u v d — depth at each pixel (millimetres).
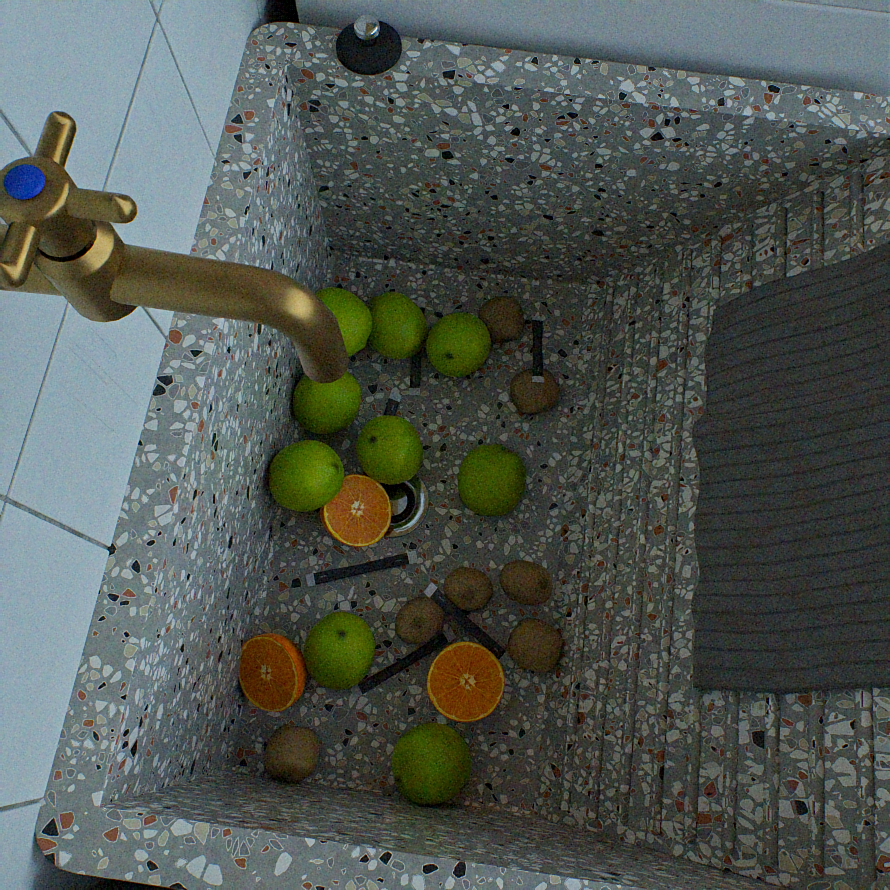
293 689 731
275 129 642
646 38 651
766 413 644
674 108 635
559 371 878
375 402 864
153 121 500
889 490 556
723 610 626
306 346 356
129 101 467
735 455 662
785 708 582
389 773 754
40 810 475
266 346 702
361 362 878
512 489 779
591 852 577
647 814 648
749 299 700
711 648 633
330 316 355
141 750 534
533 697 776
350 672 723
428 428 856
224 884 465
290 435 840
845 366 611
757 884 543
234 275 329
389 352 838
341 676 722
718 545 652
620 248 829
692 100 635
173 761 603
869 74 654
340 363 385
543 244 841
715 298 743
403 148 727
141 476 537
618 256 843
